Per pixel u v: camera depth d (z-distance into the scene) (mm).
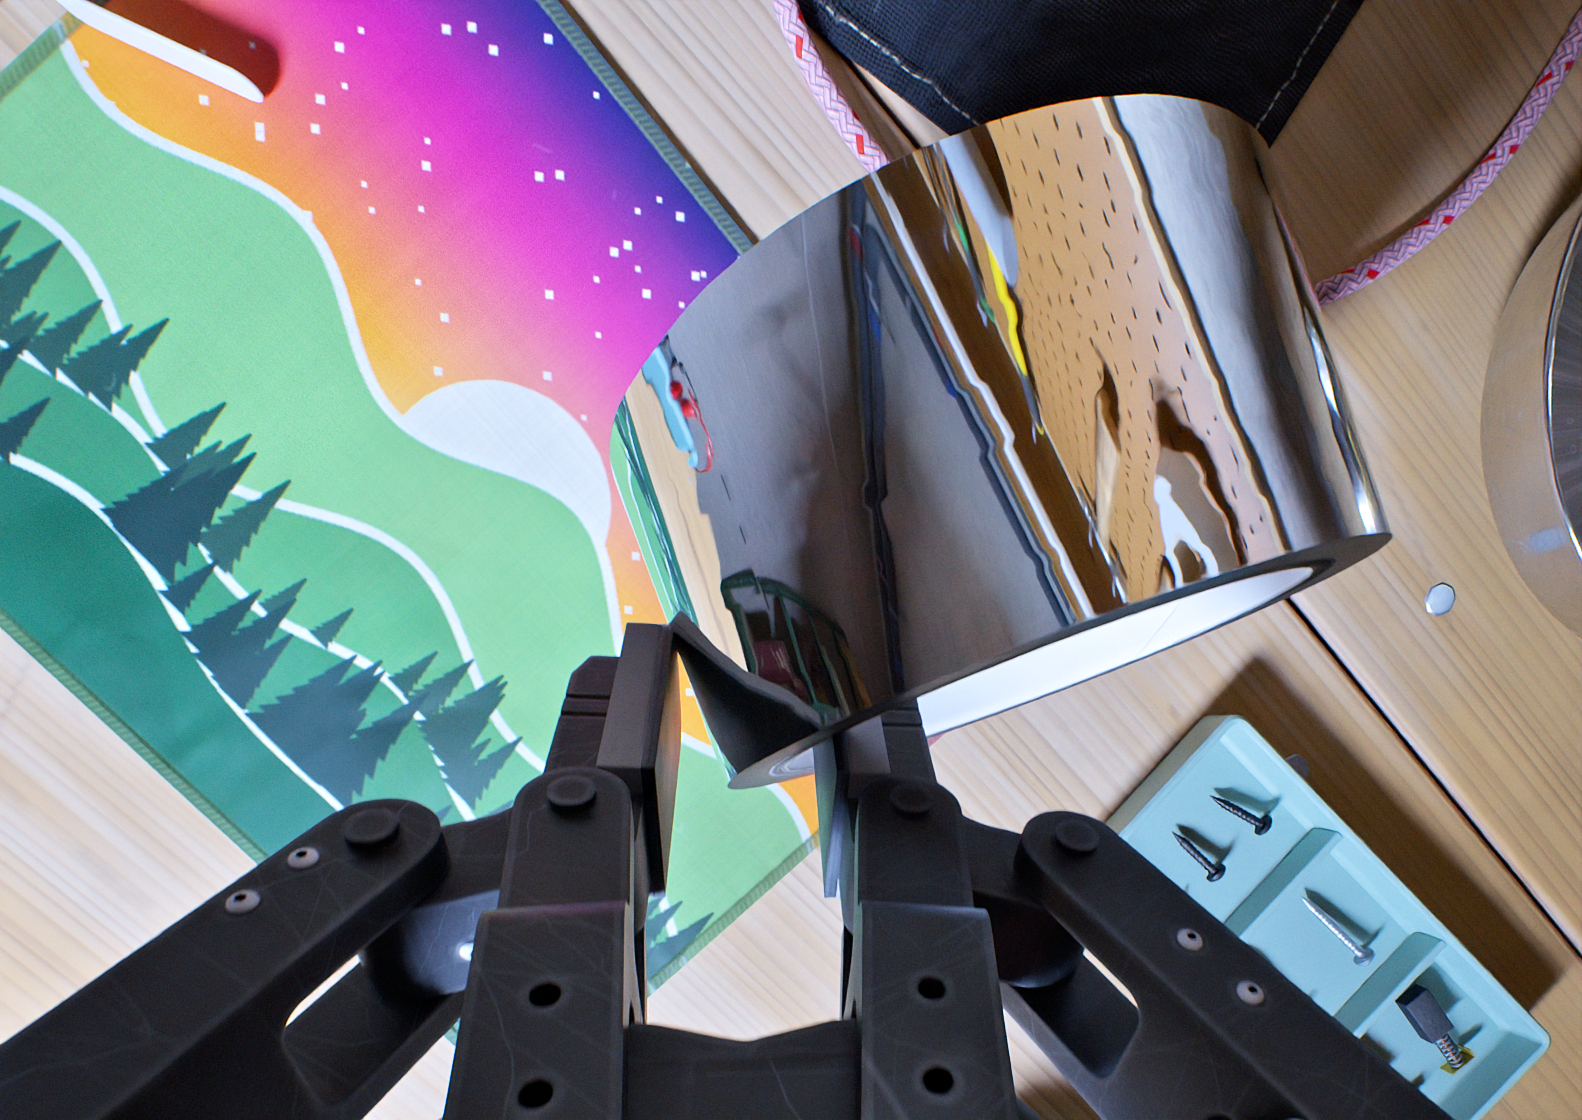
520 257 194
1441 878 243
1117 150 86
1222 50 204
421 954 90
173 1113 67
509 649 206
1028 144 84
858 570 91
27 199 182
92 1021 67
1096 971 109
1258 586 142
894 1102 65
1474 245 218
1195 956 86
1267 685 230
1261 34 205
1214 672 227
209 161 185
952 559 88
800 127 198
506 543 202
